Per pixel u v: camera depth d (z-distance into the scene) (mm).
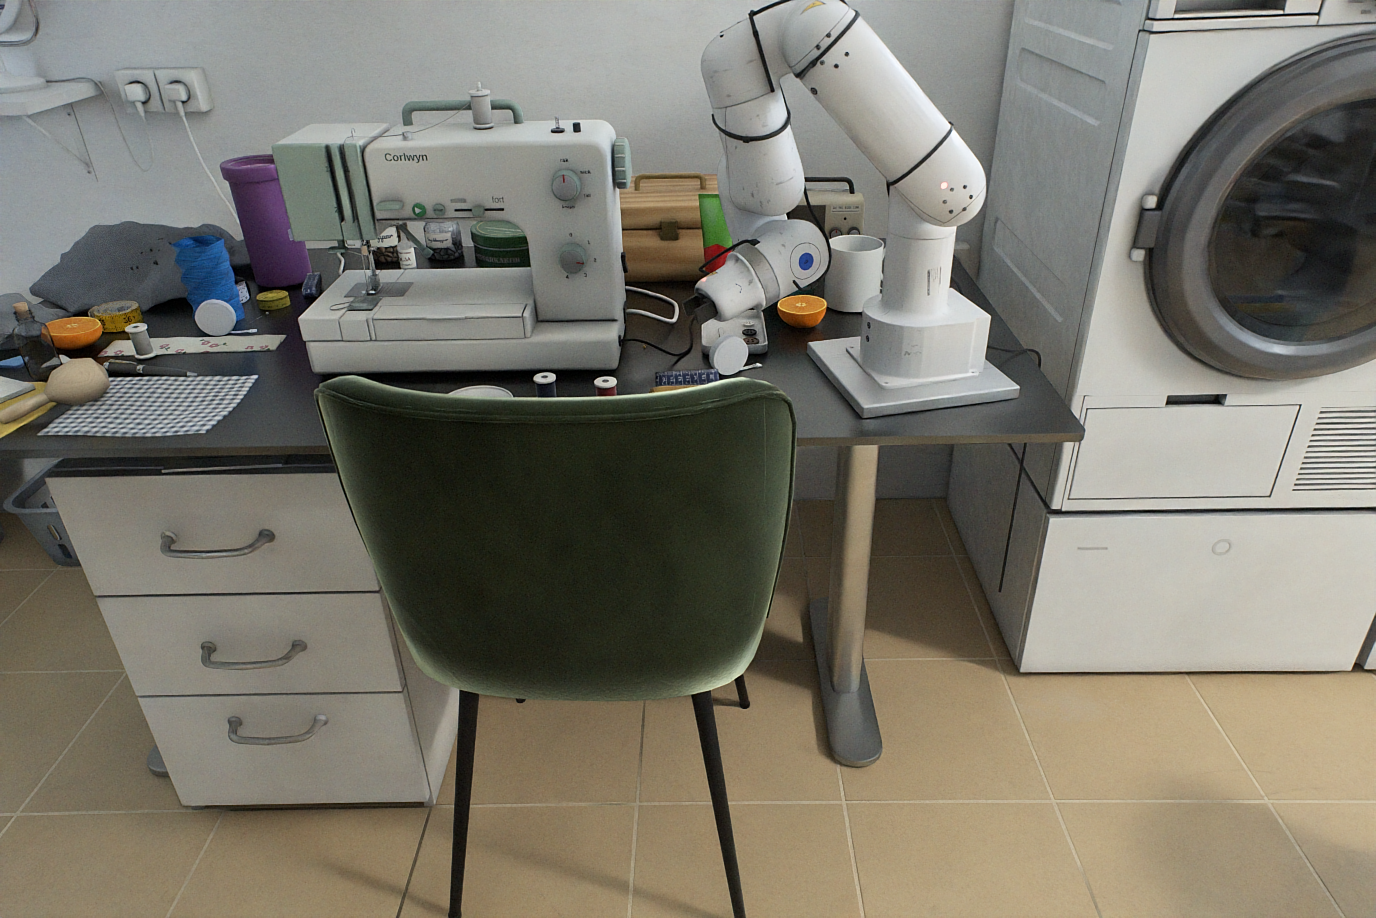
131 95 1795
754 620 1122
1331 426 1491
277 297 1484
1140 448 1512
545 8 1774
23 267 2033
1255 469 1530
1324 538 1595
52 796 1576
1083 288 1422
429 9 1777
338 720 1417
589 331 1231
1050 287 1570
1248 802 1512
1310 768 1568
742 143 1043
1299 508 1592
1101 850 1439
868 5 1768
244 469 1215
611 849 1457
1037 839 1457
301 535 1250
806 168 1915
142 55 1822
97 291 1513
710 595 1053
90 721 1720
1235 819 1484
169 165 1923
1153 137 1275
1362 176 1626
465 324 1212
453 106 1228
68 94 1750
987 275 1901
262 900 1398
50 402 1204
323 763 1462
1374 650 1714
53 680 1817
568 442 910
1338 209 1672
